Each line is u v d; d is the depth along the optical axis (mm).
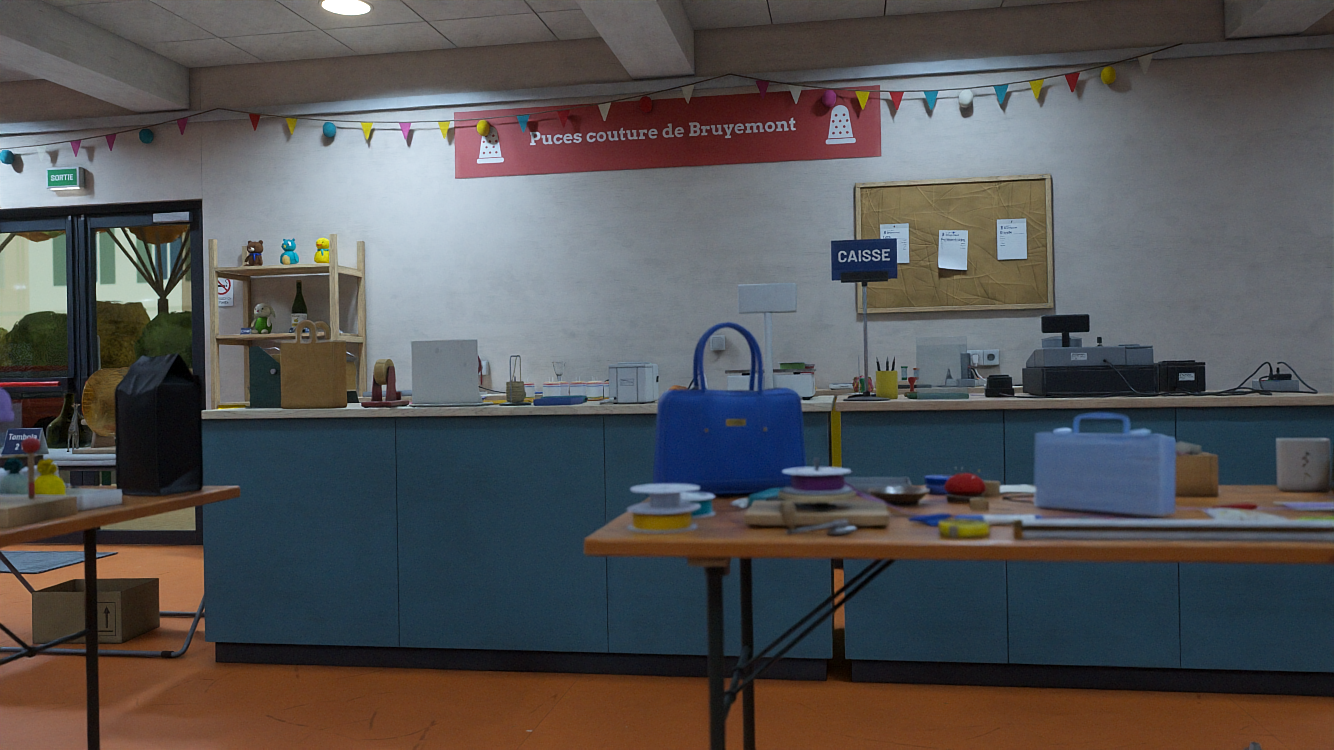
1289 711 2917
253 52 5868
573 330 5742
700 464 1950
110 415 3961
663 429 1959
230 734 2894
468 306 5844
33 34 4953
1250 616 3049
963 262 5377
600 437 3377
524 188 5789
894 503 1808
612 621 3370
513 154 5796
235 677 3449
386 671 3486
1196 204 5203
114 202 6217
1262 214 5152
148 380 2219
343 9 5204
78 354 6337
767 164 5562
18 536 1730
